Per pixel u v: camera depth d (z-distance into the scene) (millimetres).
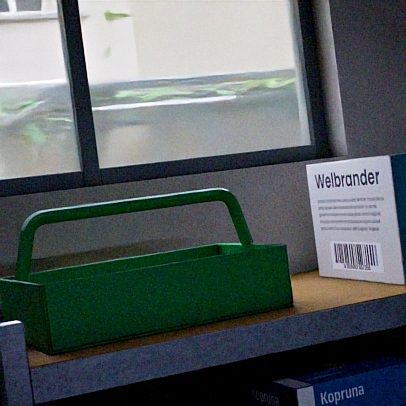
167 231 1832
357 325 1416
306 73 2052
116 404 1779
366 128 2028
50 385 1222
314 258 1965
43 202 1733
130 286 1335
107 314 1318
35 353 1316
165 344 1289
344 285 1636
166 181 1834
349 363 1644
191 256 1632
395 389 1586
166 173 1911
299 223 1953
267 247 1442
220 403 1867
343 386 1542
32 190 1797
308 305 1452
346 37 2014
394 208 1539
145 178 1892
